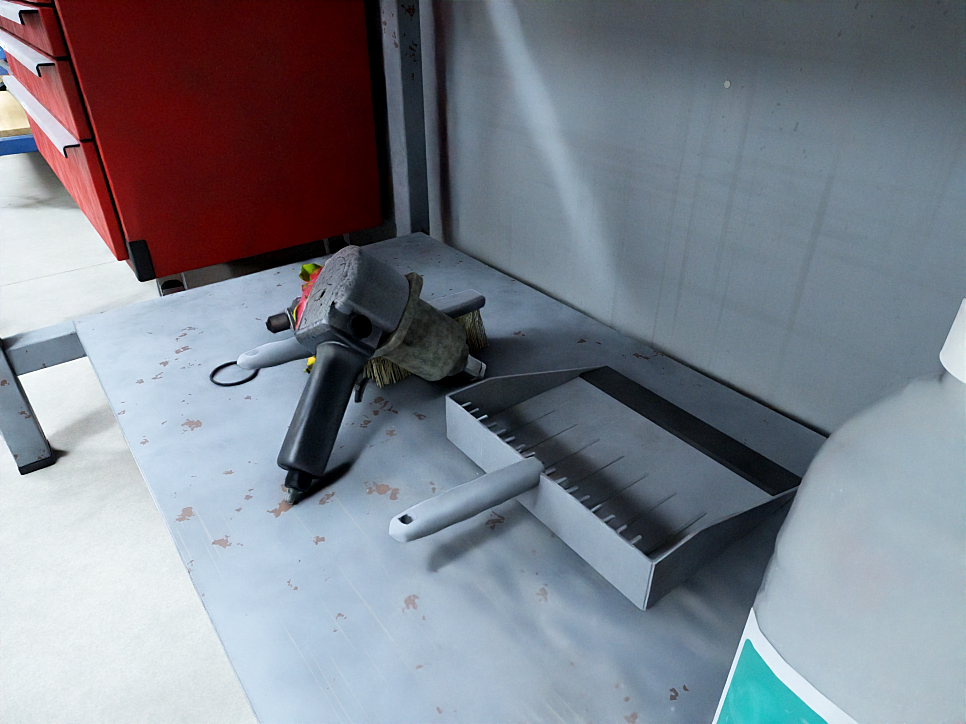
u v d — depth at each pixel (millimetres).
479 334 744
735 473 556
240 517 516
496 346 753
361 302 554
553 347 751
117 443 912
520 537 498
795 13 573
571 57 796
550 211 918
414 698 387
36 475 853
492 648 416
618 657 411
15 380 801
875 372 621
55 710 580
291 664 406
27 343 797
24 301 1307
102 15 855
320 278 600
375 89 1192
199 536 498
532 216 953
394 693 390
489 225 1046
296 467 518
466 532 503
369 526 508
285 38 1011
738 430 616
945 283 548
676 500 528
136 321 805
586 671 402
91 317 814
